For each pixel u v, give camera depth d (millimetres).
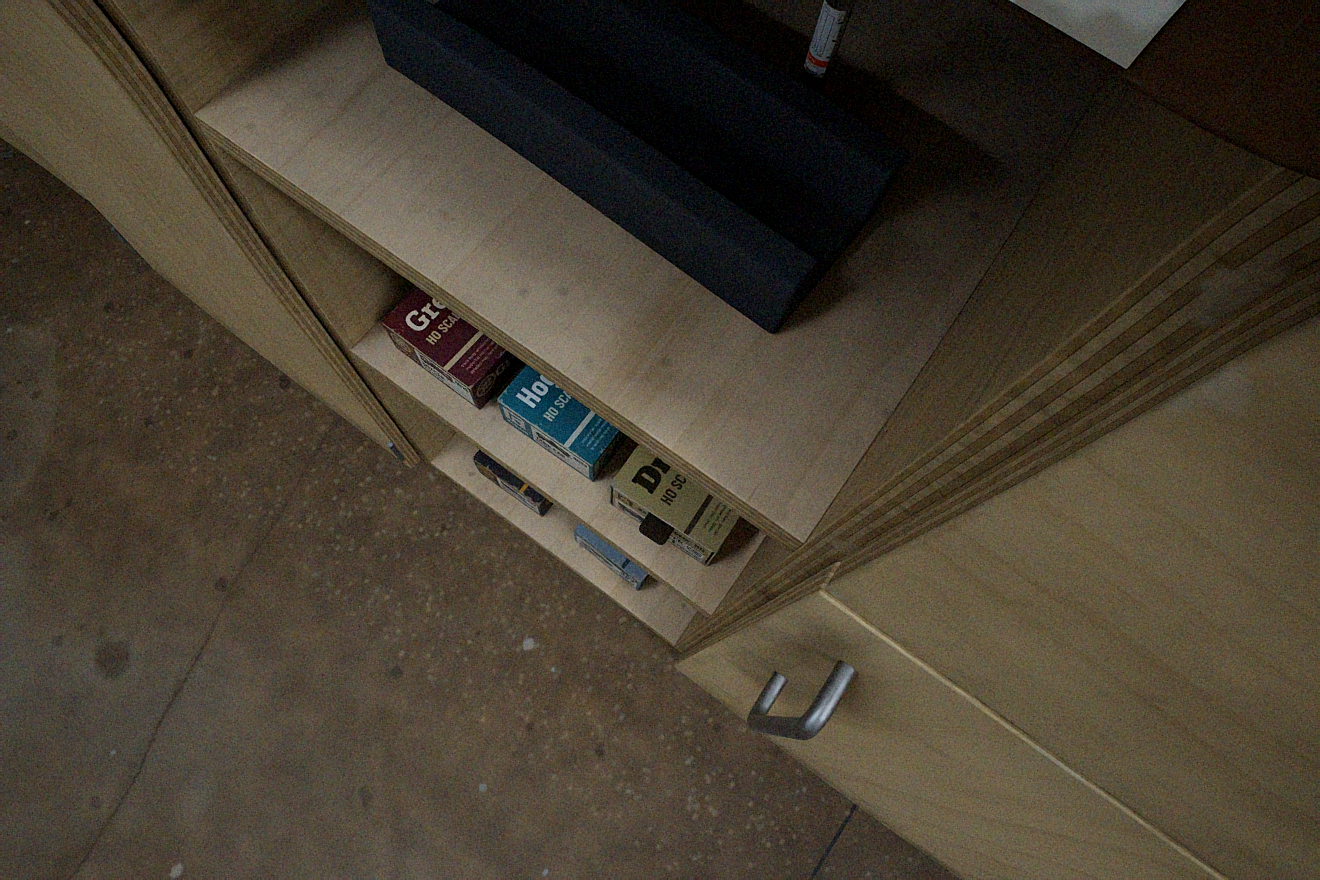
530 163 347
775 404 316
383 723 879
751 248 293
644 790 873
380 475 974
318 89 355
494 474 811
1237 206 92
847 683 331
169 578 916
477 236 333
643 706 902
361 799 852
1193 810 216
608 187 318
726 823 867
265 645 899
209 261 566
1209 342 102
